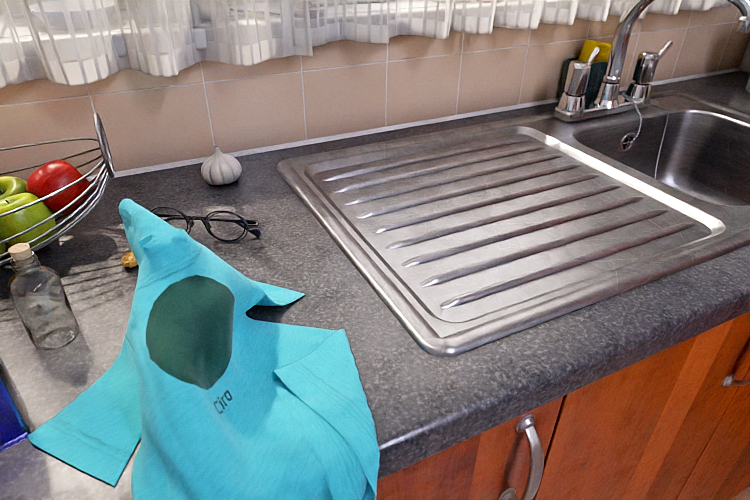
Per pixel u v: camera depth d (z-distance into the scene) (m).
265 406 0.433
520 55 1.020
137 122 0.767
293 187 0.759
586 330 0.520
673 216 0.729
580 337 0.512
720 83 1.251
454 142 0.929
